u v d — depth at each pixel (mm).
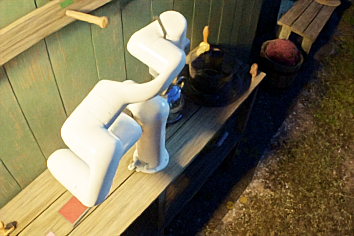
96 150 602
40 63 805
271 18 2967
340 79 2723
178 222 1800
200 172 1545
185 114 1245
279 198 1909
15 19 662
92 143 608
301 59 2370
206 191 1947
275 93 2559
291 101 2504
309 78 2715
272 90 2536
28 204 952
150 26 719
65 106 984
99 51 986
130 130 815
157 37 709
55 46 821
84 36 895
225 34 1764
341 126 2323
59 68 877
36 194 981
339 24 3467
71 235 893
